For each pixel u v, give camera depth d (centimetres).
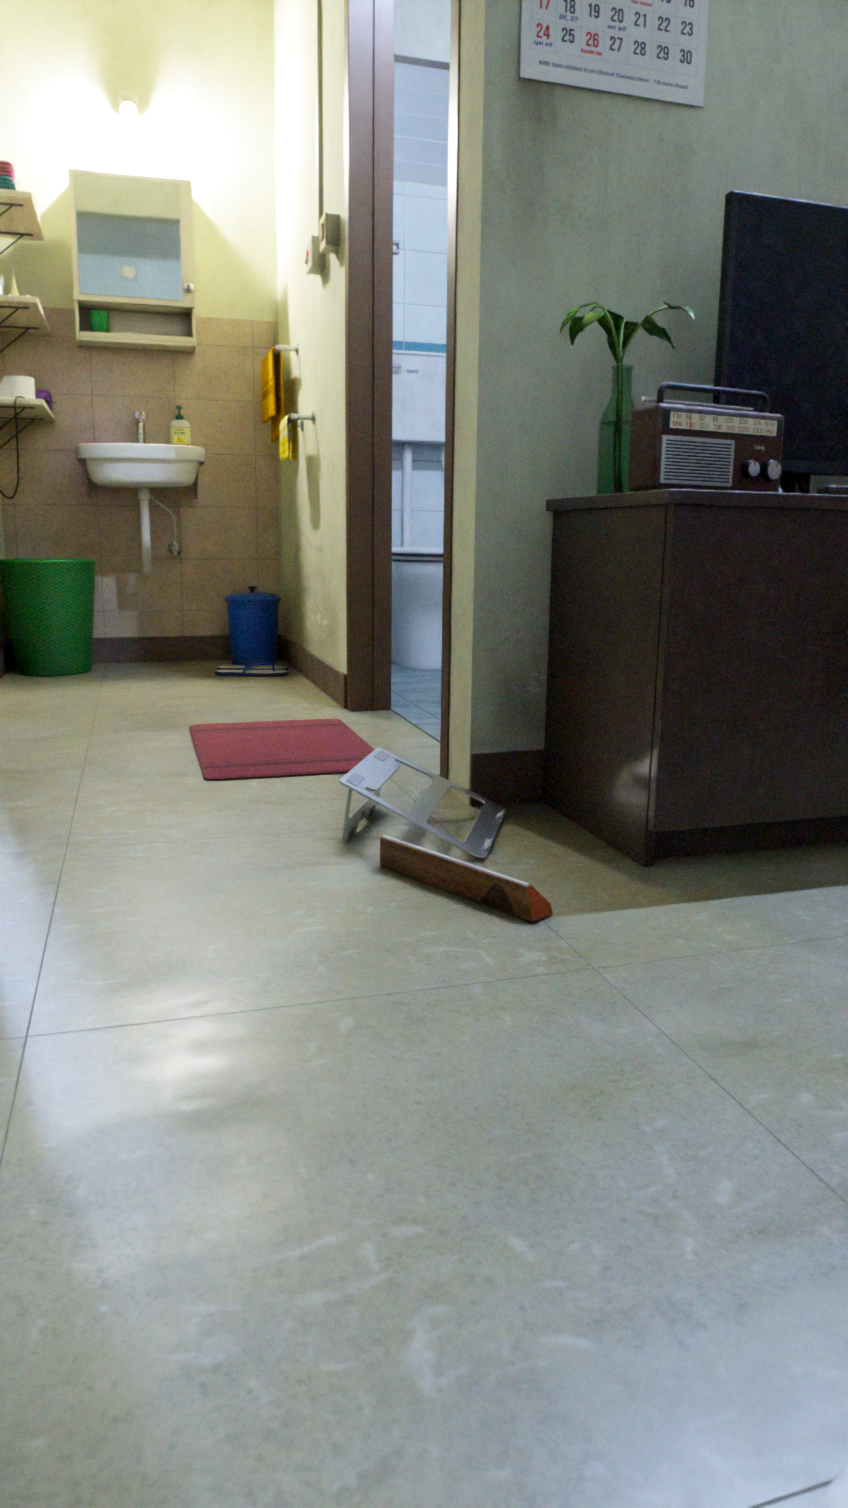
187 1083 86.0
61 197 338.2
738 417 140.6
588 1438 51.6
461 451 172.2
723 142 165.2
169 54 337.7
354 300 250.7
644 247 165.3
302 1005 100.9
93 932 118.9
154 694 301.5
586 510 156.9
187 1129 79.2
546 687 178.0
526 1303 61.2
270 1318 59.7
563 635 168.1
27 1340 57.6
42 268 341.5
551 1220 68.9
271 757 212.2
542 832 162.2
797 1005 101.7
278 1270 63.8
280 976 107.6
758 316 154.7
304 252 308.5
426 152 374.5
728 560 135.8
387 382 257.7
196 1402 53.6
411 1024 97.2
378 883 137.3
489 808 170.3
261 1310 60.4
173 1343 57.7
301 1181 72.9
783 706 143.7
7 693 300.9
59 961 110.5
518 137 155.5
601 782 157.0
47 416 337.0
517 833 161.5
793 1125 80.5
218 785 190.8
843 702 146.6
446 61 364.1
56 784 190.2
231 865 144.1
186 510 372.9
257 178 354.8
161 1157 75.5
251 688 315.5
